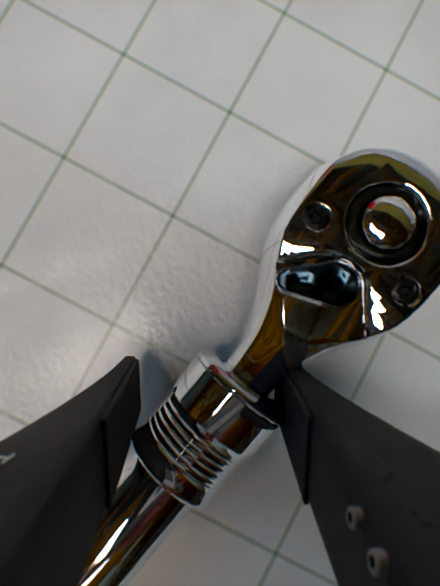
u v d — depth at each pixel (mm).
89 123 143
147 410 139
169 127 145
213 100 146
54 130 142
